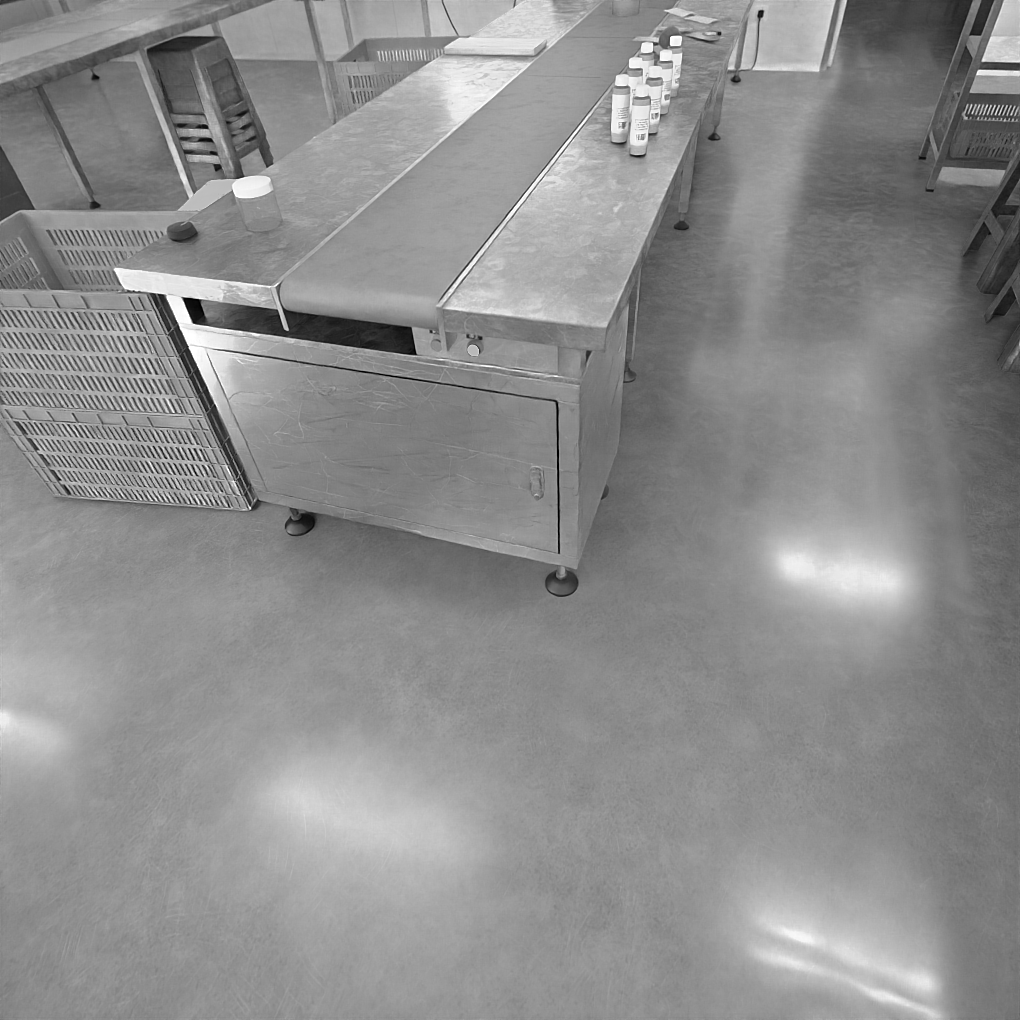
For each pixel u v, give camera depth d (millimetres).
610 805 1285
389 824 1282
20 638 1632
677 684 1455
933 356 2245
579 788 1310
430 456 1415
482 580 1682
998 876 1167
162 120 3085
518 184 1444
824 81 4478
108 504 1950
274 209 1424
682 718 1400
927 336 2329
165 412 1667
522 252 1221
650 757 1346
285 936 1160
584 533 1530
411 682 1492
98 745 1426
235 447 1609
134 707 1485
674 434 2036
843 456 1929
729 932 1130
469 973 1109
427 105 1896
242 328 1342
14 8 5843
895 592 1592
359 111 1890
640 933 1136
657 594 1624
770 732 1369
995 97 3190
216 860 1253
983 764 1302
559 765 1344
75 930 1184
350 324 1331
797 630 1533
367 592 1675
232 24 5697
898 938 1112
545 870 1211
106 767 1391
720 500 1832
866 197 3157
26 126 4724
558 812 1281
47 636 1632
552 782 1321
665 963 1104
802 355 2289
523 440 1300
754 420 2062
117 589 1724
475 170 1516
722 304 2550
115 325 1497
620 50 2210
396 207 1392
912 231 2889
